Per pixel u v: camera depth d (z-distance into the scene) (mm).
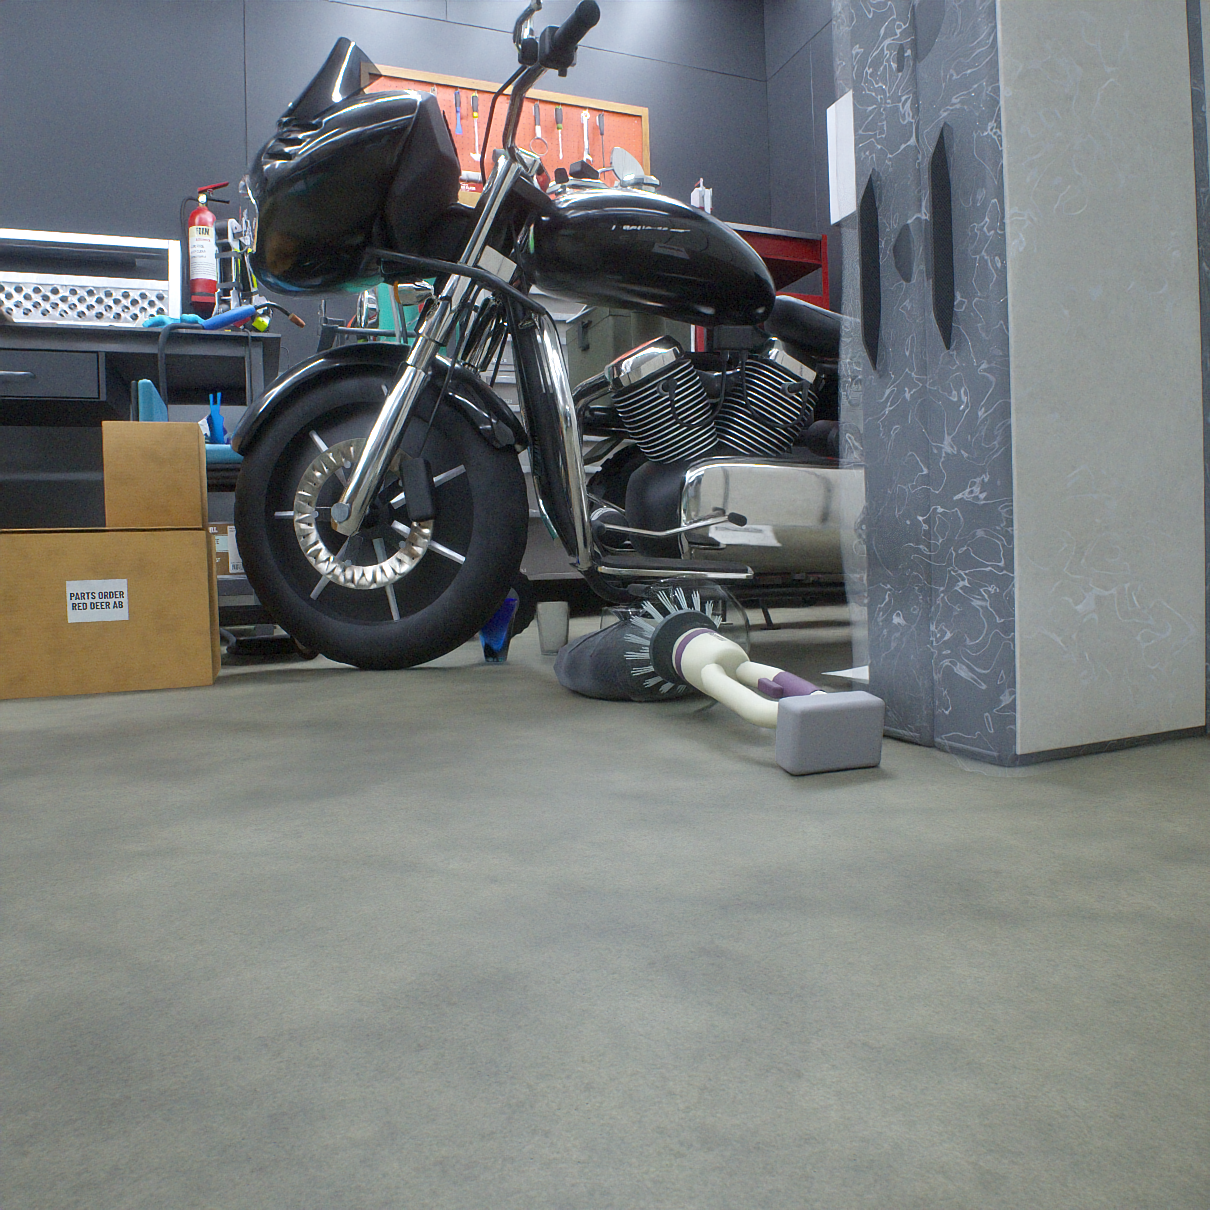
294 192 1428
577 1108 329
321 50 3584
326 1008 411
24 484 3238
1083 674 849
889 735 982
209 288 3335
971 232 832
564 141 3951
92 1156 303
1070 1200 269
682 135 4188
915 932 475
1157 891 515
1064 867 563
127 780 888
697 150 4218
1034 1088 329
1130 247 863
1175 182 887
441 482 1772
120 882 588
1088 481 847
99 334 2410
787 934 480
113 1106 334
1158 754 859
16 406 2439
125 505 1659
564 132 3950
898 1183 281
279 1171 296
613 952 465
